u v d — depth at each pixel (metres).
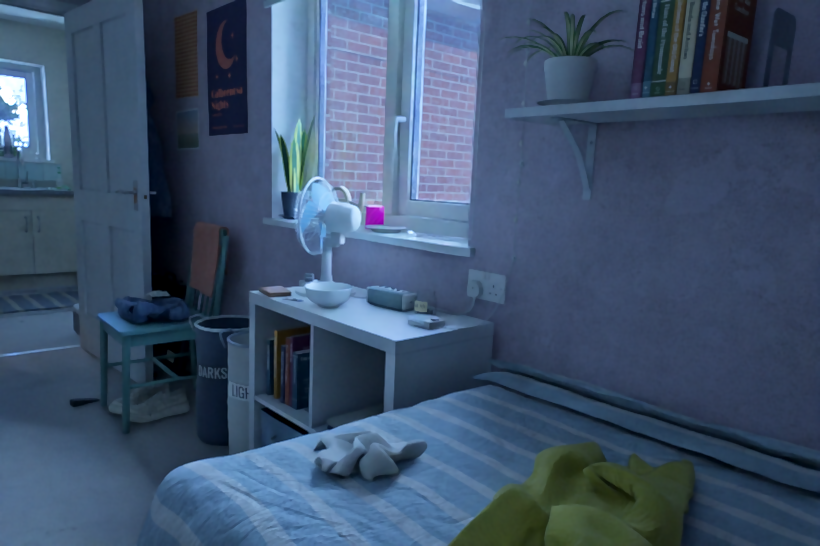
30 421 2.802
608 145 1.514
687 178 1.378
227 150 3.041
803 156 1.213
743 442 1.242
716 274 1.347
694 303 1.386
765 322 1.282
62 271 5.801
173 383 3.358
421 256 2.045
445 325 1.741
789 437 1.267
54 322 4.567
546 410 1.454
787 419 1.267
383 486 1.070
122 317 2.880
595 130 1.534
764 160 1.263
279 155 2.747
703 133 1.347
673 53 1.200
